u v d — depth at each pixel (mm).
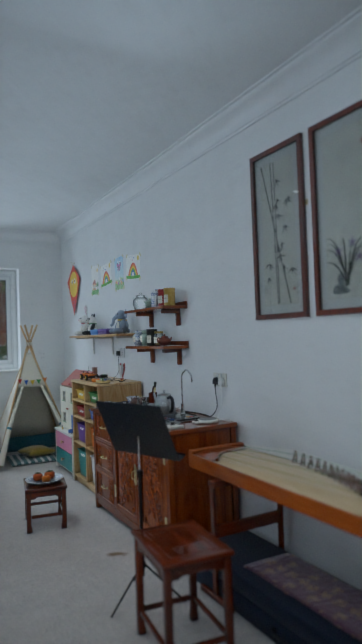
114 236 4858
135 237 4432
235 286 3133
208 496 3010
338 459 2419
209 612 2206
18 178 4185
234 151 3118
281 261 2746
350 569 2366
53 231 6283
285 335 2736
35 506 4038
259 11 2118
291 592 2200
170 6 2065
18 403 5420
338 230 2388
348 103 2329
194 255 3558
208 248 3397
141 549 2200
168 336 3922
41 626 2344
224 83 2717
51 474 3693
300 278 2618
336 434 2428
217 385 3312
